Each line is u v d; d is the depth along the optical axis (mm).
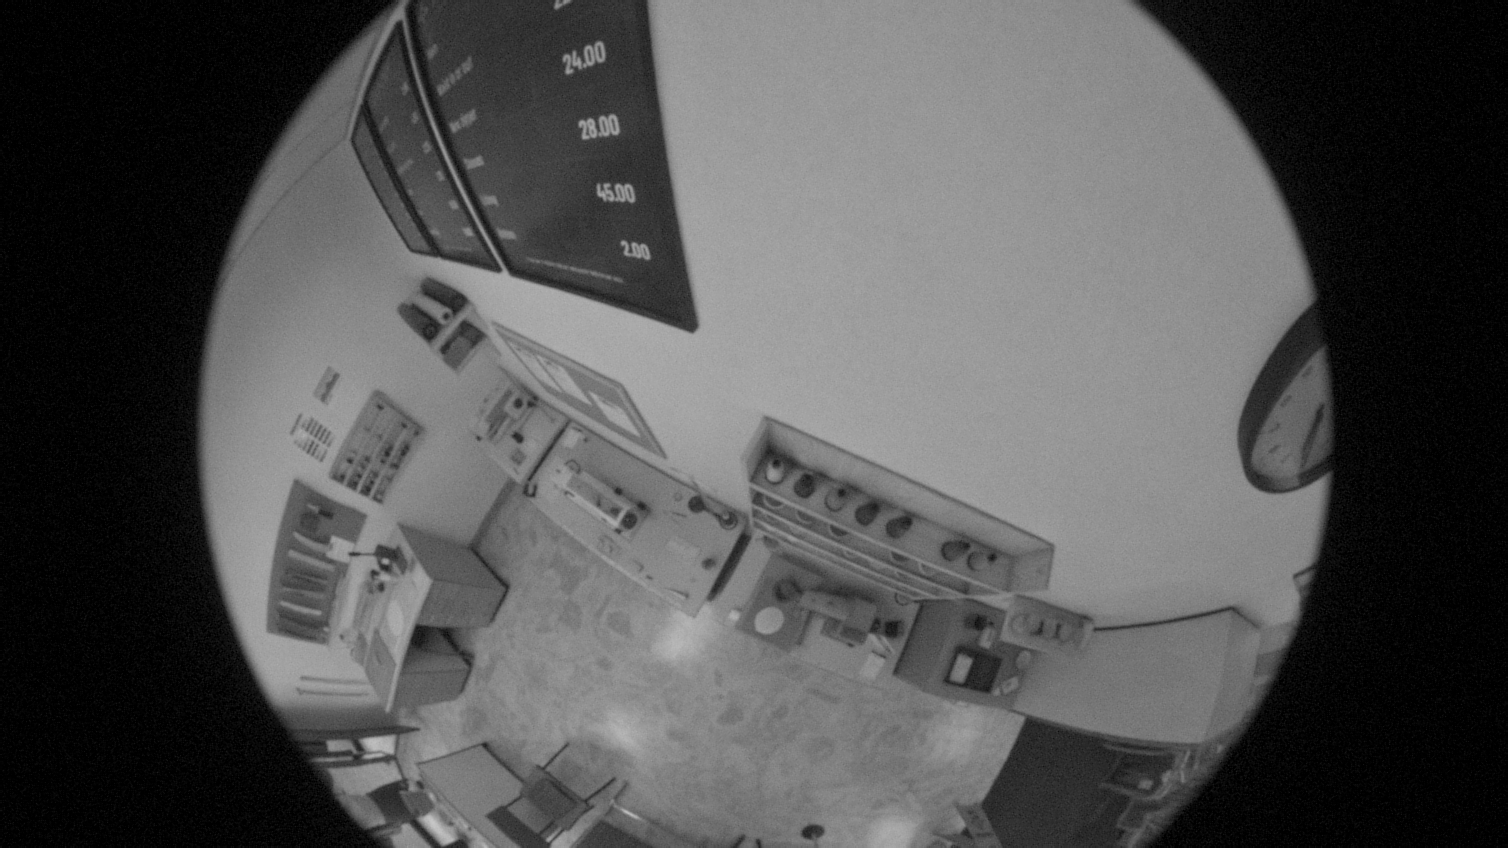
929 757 1417
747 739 1568
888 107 152
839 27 108
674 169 269
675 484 1638
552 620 1880
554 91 191
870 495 692
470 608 1512
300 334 415
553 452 1703
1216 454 144
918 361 351
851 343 381
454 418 1630
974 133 139
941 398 378
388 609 981
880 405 450
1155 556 329
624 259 416
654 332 565
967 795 1164
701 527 1539
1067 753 1125
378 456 1086
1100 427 261
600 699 1637
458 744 1131
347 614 756
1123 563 410
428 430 1443
